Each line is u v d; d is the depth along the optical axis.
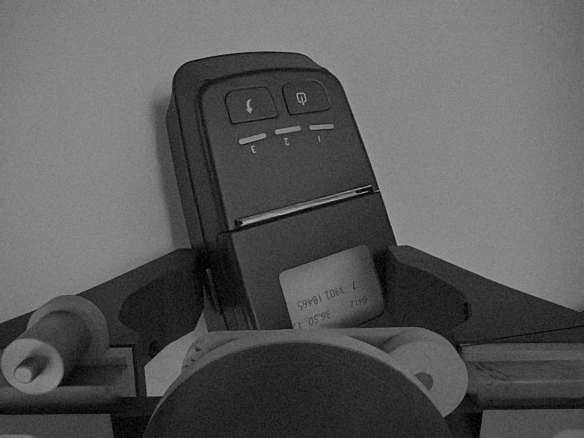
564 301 0.328
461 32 0.284
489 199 0.292
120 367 0.099
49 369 0.087
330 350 0.071
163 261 0.164
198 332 0.198
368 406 0.059
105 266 0.181
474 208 0.285
